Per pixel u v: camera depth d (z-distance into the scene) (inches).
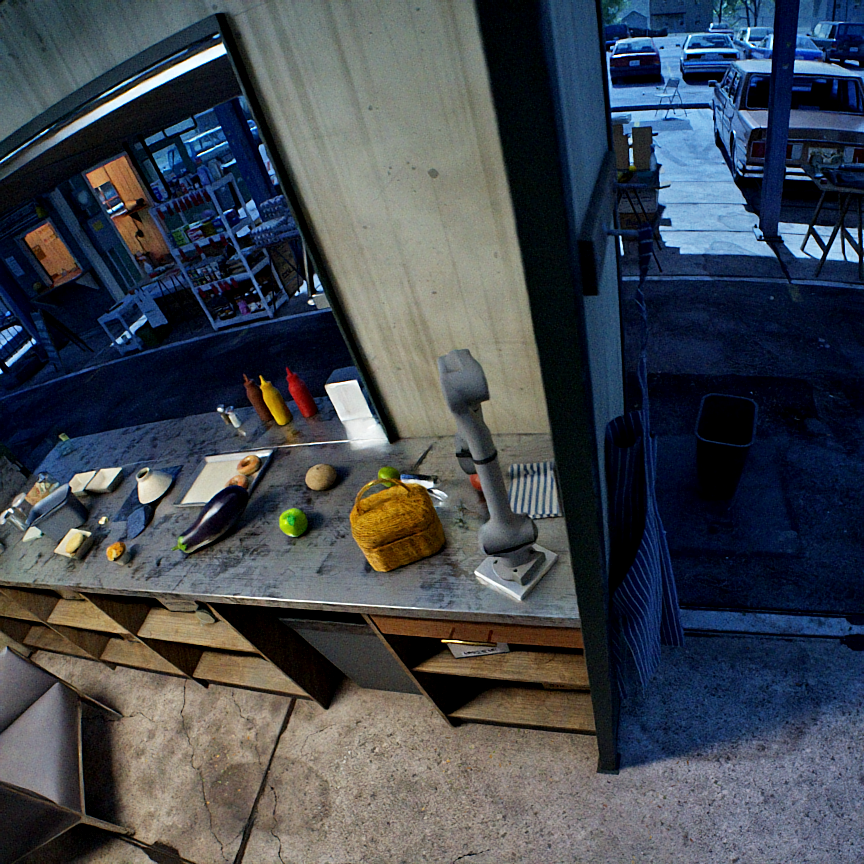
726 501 96.59
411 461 59.47
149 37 26.24
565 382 22.67
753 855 62.81
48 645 97.79
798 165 174.67
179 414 154.76
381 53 28.31
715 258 159.24
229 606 61.30
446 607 47.12
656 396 117.32
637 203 163.96
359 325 49.69
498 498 40.62
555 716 73.25
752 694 75.28
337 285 45.90
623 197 163.21
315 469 57.73
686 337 130.78
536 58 12.08
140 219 259.73
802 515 92.25
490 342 49.84
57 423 181.15
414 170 36.05
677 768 71.13
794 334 126.75
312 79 29.89
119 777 81.86
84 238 206.14
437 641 65.07
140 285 176.84
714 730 73.27
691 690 77.25
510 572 46.32
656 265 159.97
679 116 340.19
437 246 41.77
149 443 75.61
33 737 66.78
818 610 81.06
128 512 65.34
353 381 61.58
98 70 27.83
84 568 60.30
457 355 34.08
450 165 35.51
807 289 141.10
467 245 41.43
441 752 77.57
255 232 157.26
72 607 80.99
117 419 165.74
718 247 164.89
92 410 177.99
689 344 128.61
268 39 27.20
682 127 308.78
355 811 73.95
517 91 13.00
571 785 72.12
